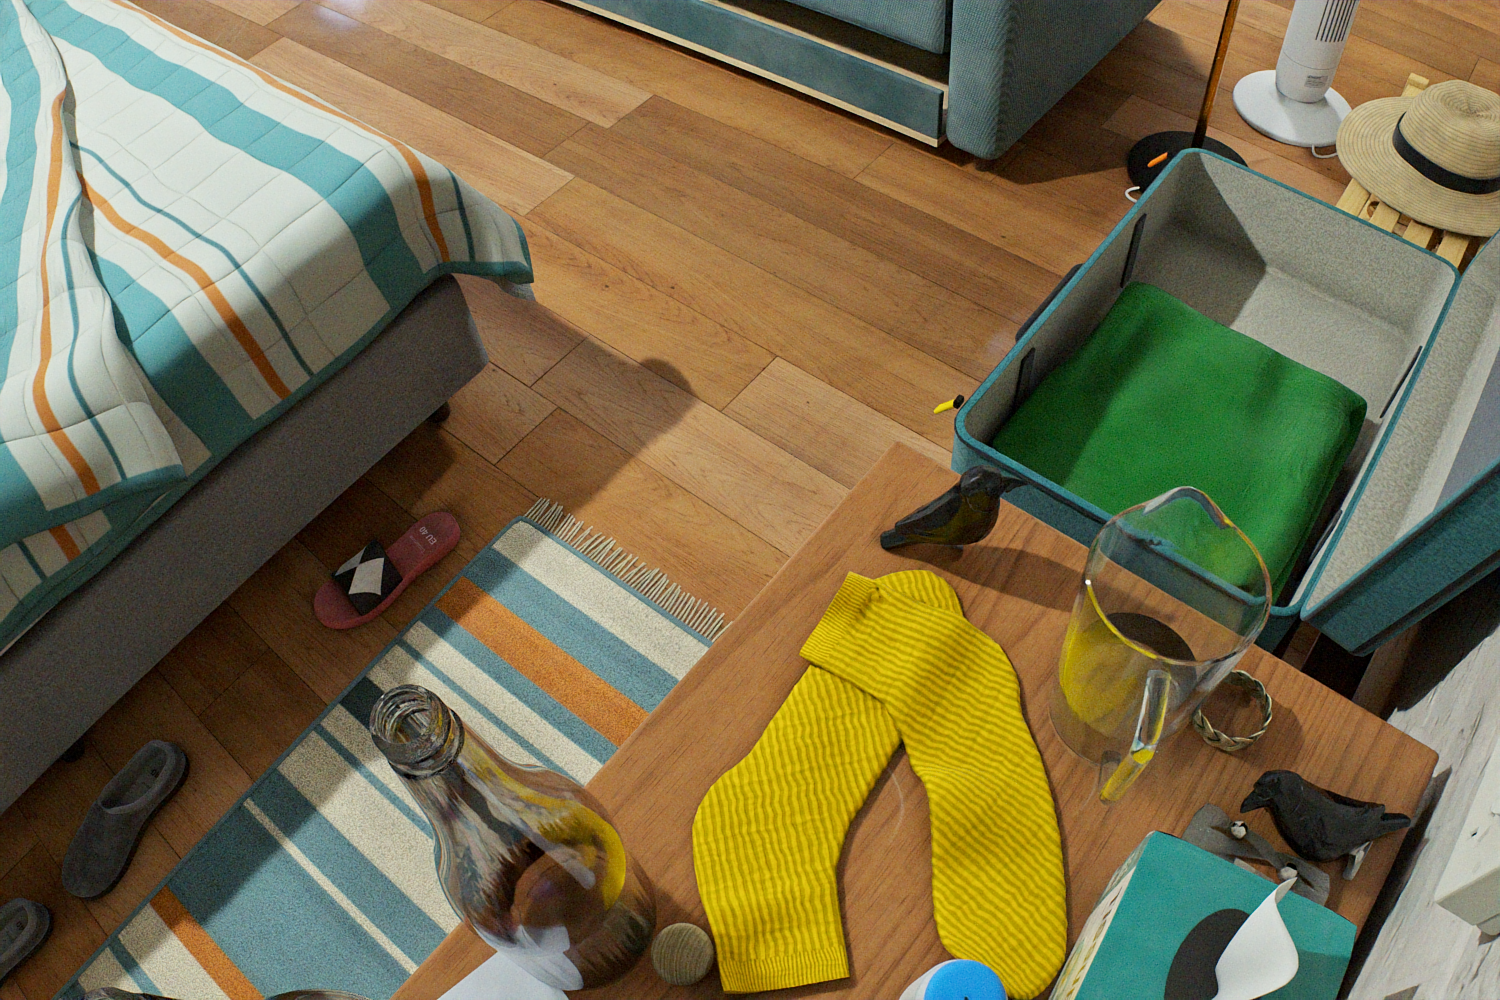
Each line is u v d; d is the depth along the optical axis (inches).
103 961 52.79
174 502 53.85
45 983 52.23
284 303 53.94
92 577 53.65
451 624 64.83
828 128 91.87
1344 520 36.06
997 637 27.47
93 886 54.40
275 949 53.31
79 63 67.34
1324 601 32.00
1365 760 24.74
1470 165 54.74
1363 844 23.10
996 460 38.52
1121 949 18.24
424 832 57.13
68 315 49.22
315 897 55.02
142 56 66.63
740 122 93.08
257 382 54.87
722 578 66.17
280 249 53.37
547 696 61.74
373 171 56.18
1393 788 24.24
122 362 47.91
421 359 66.22
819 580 28.77
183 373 50.93
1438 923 19.29
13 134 60.58
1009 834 24.03
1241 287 49.55
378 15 109.65
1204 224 51.03
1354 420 42.62
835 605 27.55
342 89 101.32
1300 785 22.93
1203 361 44.25
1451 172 55.45
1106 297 48.74
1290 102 88.64
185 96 62.82
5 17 70.07
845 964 22.74
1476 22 100.29
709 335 78.12
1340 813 22.72
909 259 81.65
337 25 109.24
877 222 84.32
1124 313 44.85
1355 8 80.19
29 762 54.18
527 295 68.13
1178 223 51.92
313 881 55.56
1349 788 24.36
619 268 82.88
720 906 23.35
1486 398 34.52
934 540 28.02
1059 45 81.23
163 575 56.97
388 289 59.45
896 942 23.14
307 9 112.21
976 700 26.26
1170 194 49.50
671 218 85.97
